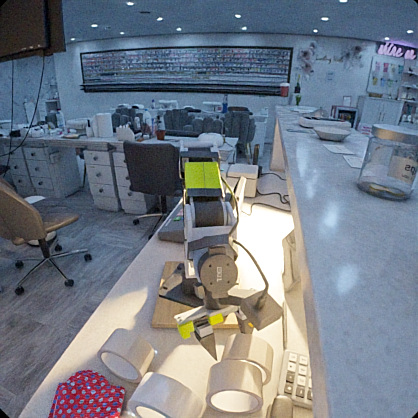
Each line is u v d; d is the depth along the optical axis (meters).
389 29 3.344
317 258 0.213
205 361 0.480
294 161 0.480
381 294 0.174
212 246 0.396
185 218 0.419
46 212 1.571
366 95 4.858
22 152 2.532
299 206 0.303
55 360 1.164
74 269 1.797
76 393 0.393
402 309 0.160
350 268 0.201
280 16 3.517
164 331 0.540
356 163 0.484
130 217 2.518
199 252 0.393
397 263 0.206
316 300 0.171
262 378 0.396
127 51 5.506
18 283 1.504
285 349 0.500
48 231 1.452
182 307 0.582
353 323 0.152
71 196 2.937
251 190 1.165
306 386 0.417
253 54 4.986
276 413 0.345
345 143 0.659
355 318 0.155
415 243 0.234
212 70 5.283
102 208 2.640
